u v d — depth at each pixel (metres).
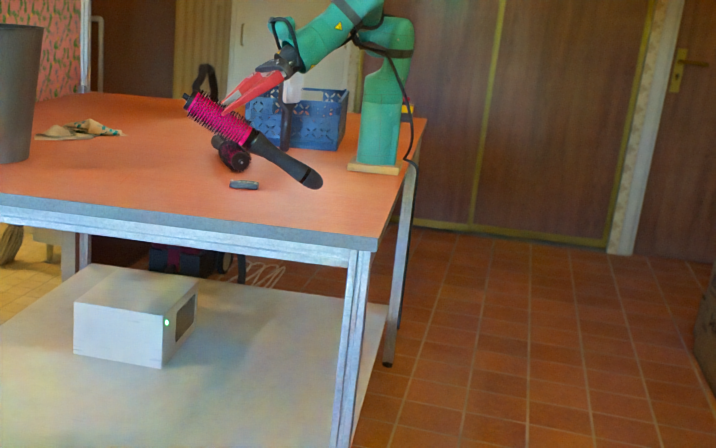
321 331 2.964
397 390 3.088
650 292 4.266
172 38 4.392
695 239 4.755
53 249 4.566
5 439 2.181
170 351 2.689
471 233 5.198
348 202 1.753
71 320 2.972
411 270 4.458
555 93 4.847
